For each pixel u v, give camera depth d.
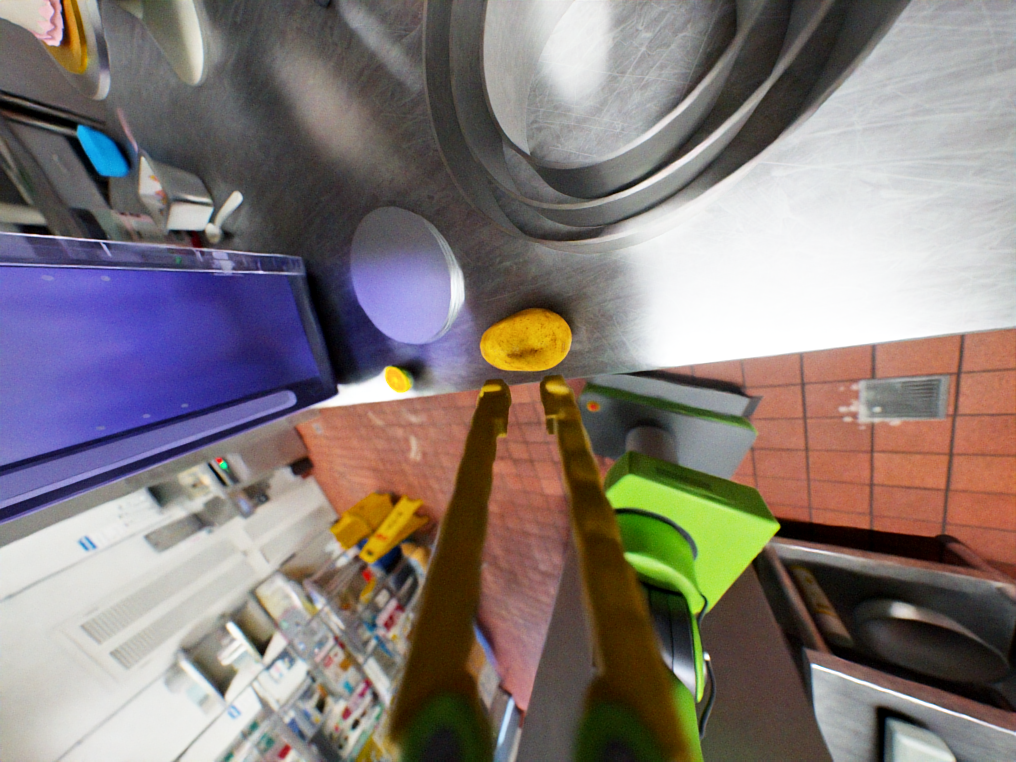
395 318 0.364
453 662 0.058
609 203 0.160
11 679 2.028
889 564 0.793
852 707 0.623
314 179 0.353
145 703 2.482
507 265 0.268
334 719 3.658
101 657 2.335
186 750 1.368
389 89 0.257
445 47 0.178
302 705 3.406
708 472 0.879
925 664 0.776
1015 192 0.128
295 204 0.392
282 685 3.282
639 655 0.056
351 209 0.342
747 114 0.134
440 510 2.404
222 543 3.072
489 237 0.266
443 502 2.314
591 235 0.222
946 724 0.538
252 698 3.052
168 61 0.407
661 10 0.159
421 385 0.412
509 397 0.166
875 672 0.597
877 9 0.108
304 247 0.422
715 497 0.482
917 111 0.132
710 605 0.555
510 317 0.235
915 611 0.744
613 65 0.177
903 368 0.740
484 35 0.151
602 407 0.975
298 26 0.278
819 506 0.964
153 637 2.573
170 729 2.568
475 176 0.225
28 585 2.140
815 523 0.991
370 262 0.346
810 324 0.179
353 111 0.286
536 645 2.507
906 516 0.858
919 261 0.149
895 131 0.137
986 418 0.703
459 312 0.321
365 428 2.495
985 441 0.719
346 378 0.519
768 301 0.185
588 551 0.076
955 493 0.785
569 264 0.239
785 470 0.972
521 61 0.184
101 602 2.380
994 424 0.701
